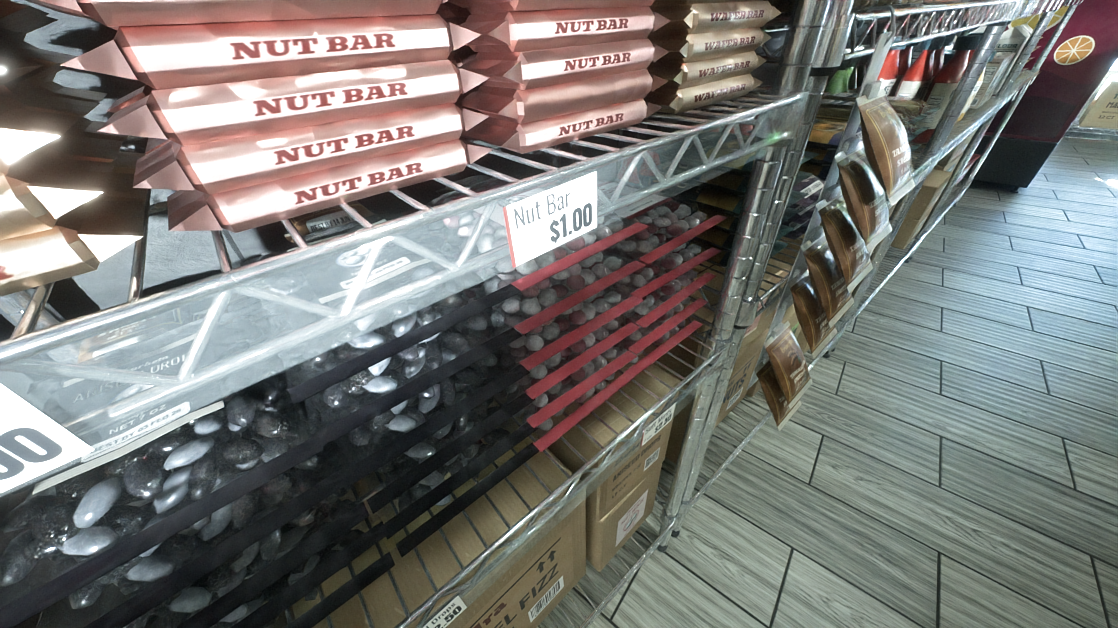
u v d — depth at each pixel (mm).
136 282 116
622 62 215
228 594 213
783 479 990
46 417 98
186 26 113
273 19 122
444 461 272
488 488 329
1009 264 1728
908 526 887
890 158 355
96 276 354
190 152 121
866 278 1132
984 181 2519
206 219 132
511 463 347
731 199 497
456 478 300
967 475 975
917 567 822
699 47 248
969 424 1091
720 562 848
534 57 181
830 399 1184
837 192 428
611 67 212
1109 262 1701
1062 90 2050
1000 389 1183
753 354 863
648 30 221
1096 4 1876
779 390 565
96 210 134
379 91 143
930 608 765
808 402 1180
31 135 101
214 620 204
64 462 104
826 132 630
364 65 144
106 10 99
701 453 690
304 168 142
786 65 314
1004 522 884
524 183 173
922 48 937
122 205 144
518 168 601
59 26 286
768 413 966
